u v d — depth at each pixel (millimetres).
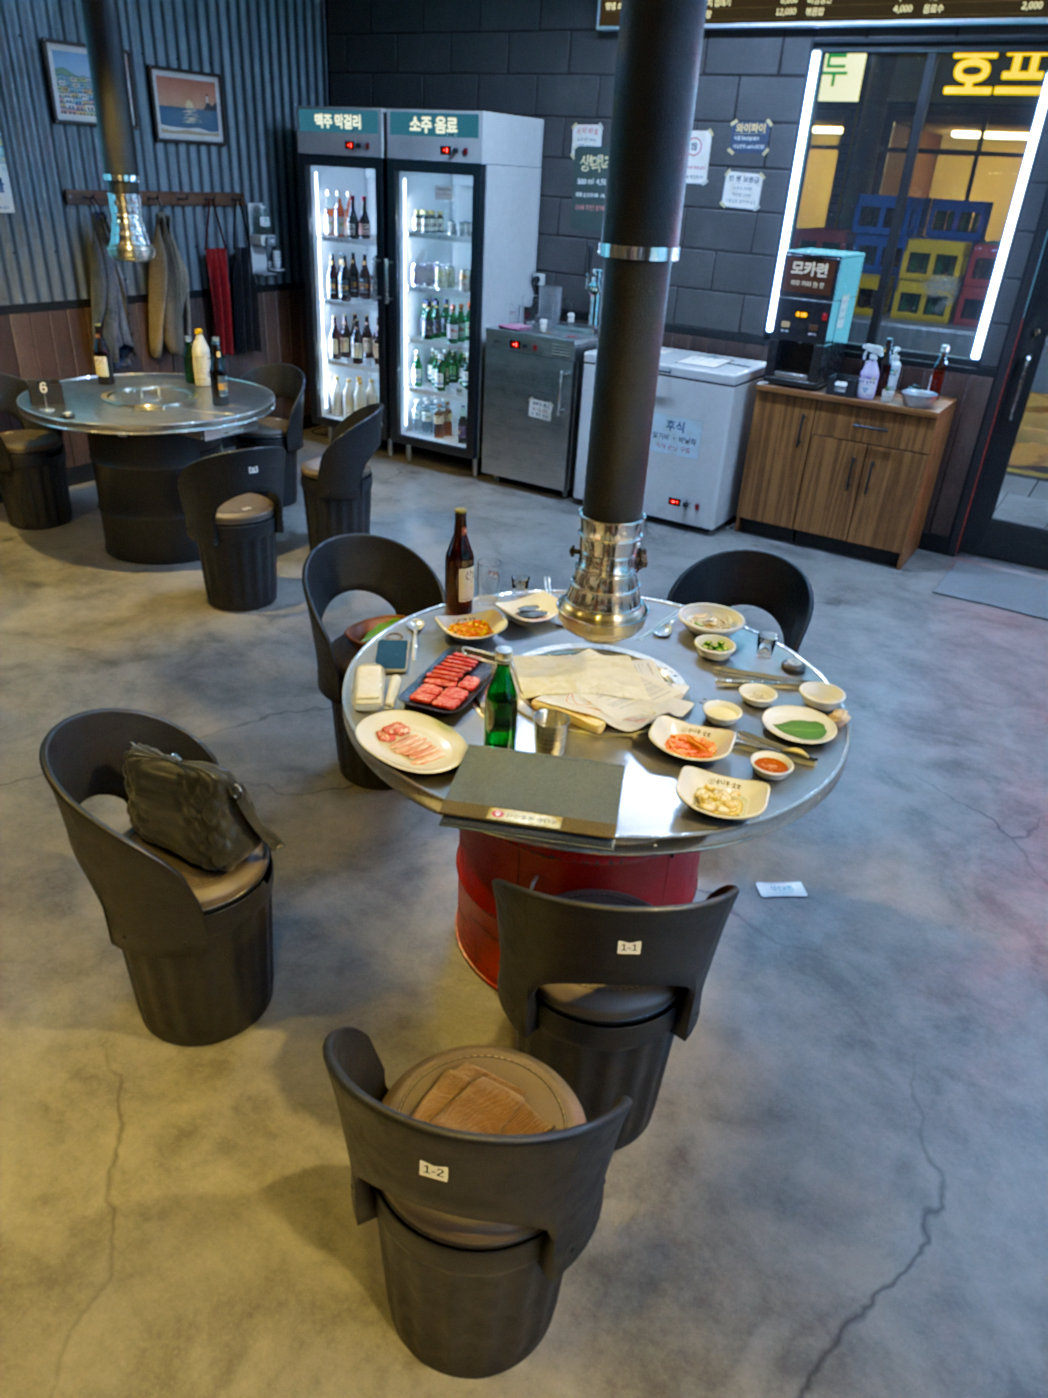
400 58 5744
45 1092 1949
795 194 4873
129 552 4432
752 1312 1643
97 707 3292
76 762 1917
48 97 4689
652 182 1584
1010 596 4649
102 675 3493
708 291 5291
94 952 2294
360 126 5375
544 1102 1487
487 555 4781
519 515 5360
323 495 4428
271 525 3953
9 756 3003
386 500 5471
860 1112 2010
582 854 1981
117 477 4263
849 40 4495
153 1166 1820
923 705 3624
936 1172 1896
